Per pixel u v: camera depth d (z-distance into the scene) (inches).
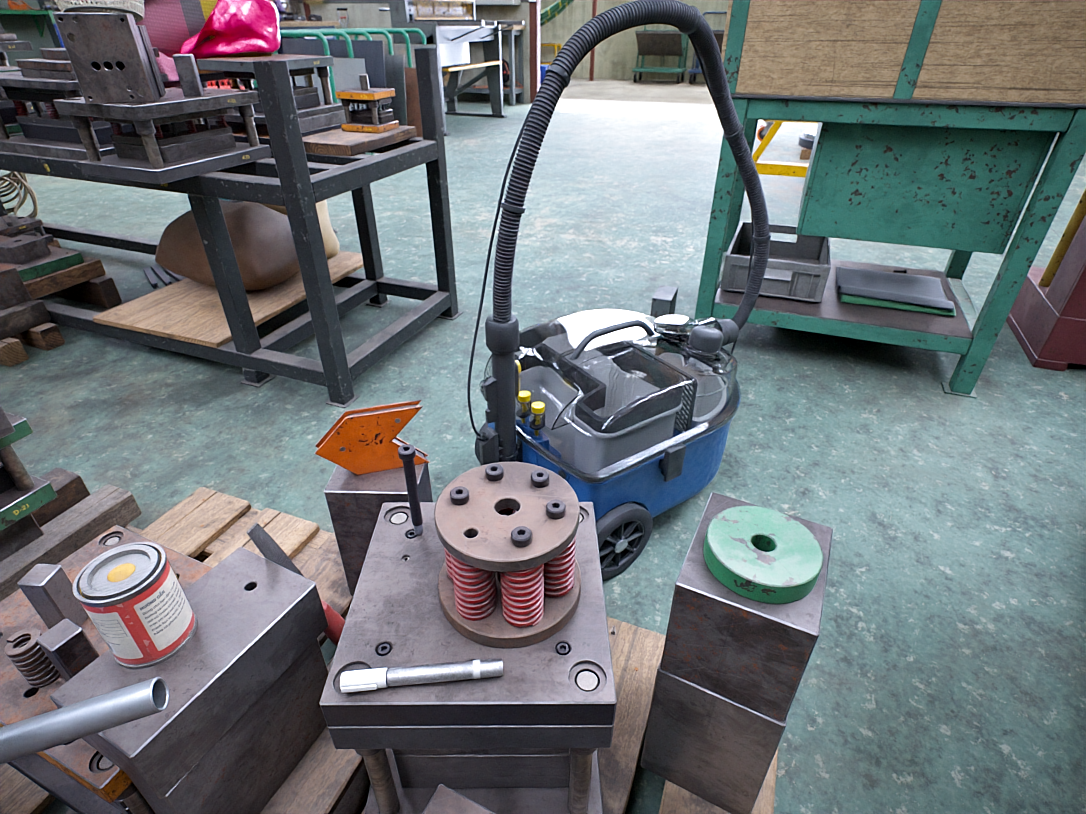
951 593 44.69
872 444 60.11
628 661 34.06
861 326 68.15
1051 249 109.19
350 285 89.11
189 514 44.19
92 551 32.50
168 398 67.59
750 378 71.07
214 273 63.06
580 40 32.62
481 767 25.88
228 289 63.52
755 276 51.74
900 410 65.26
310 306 60.33
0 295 73.72
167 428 62.68
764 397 67.53
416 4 201.39
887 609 43.48
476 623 22.18
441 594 23.29
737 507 24.03
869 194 63.03
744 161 46.05
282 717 27.50
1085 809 32.73
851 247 110.83
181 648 23.99
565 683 20.90
